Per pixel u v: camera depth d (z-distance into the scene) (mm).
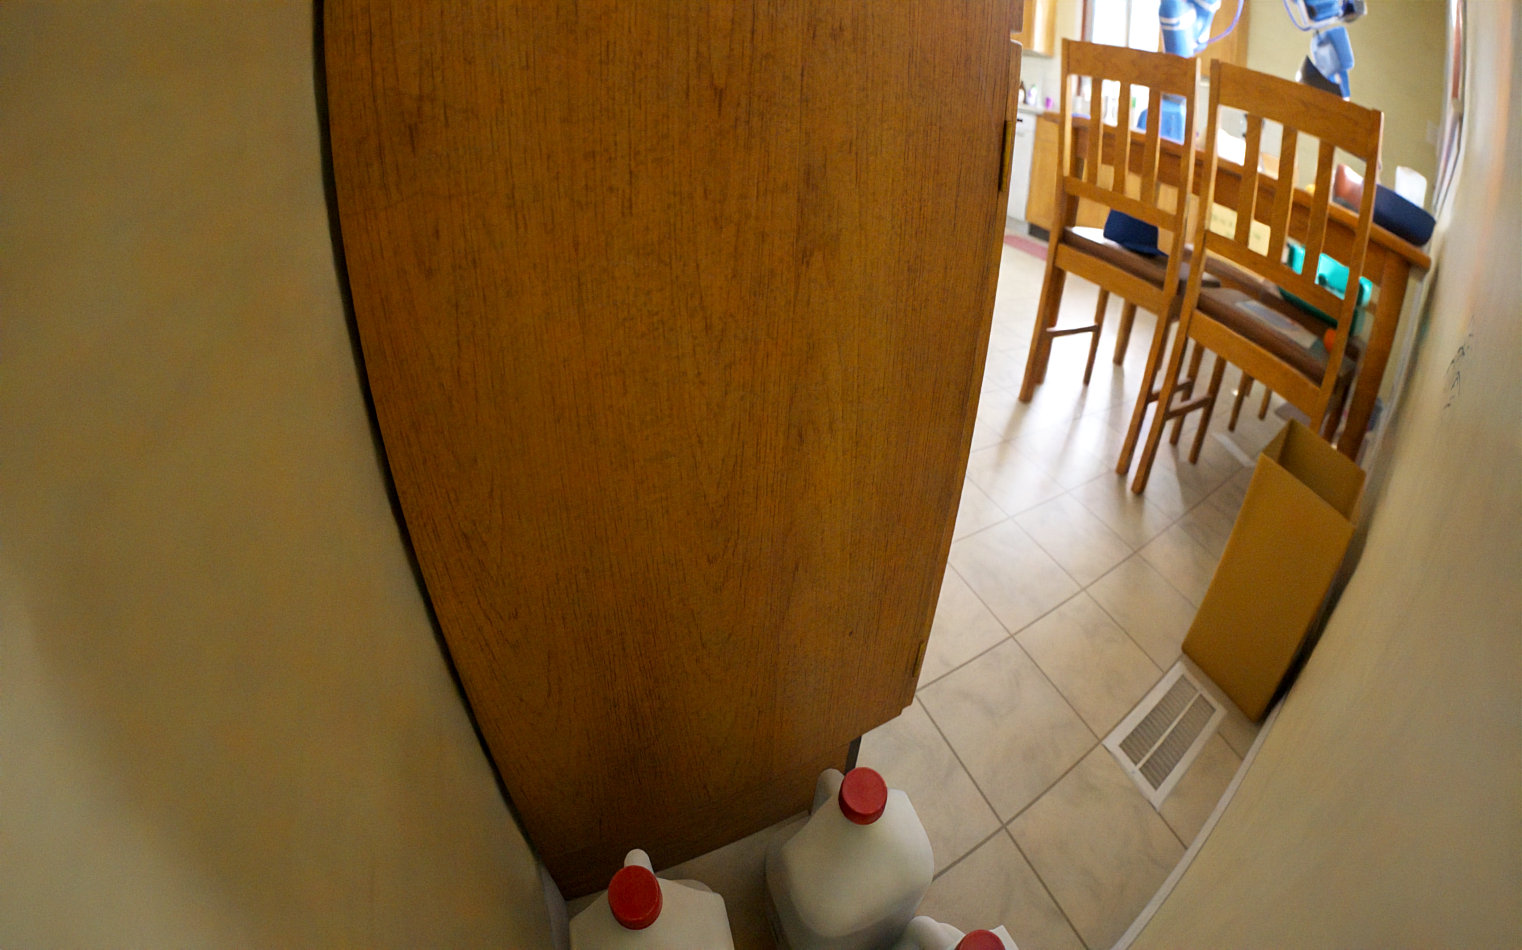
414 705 265
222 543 109
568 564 359
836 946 395
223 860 74
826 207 333
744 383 361
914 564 523
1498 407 70
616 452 342
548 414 312
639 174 279
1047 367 1690
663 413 345
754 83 282
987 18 317
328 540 192
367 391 269
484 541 324
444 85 214
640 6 239
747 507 405
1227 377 1980
